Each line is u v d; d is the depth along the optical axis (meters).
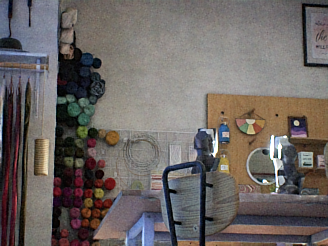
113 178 6.793
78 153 6.711
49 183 5.507
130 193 3.271
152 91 7.017
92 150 6.723
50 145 5.567
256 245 6.790
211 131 4.190
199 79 7.107
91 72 6.973
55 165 6.679
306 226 3.781
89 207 6.632
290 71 7.253
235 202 2.981
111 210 3.649
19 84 5.177
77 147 6.724
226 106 7.028
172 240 3.082
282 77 7.228
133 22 7.134
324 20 7.405
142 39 7.111
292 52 7.297
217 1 7.300
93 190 6.745
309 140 6.934
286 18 7.364
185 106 7.031
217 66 7.159
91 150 6.722
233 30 7.260
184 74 7.096
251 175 6.912
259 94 7.159
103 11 7.115
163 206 3.224
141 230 3.945
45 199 5.479
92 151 6.724
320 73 7.292
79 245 6.539
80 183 6.646
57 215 6.572
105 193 6.754
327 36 7.373
